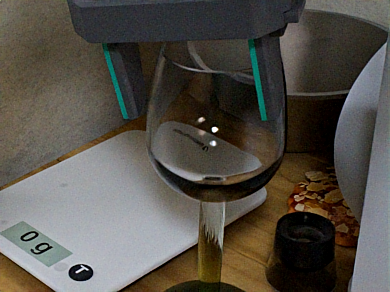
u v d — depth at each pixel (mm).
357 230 666
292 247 607
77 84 854
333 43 856
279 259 620
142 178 740
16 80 798
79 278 626
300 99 714
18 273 669
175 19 447
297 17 434
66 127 864
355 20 842
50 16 799
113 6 457
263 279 643
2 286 657
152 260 642
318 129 755
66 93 848
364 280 496
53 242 669
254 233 692
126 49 497
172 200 708
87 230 680
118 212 699
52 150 862
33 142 841
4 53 777
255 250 673
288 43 875
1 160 821
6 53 779
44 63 814
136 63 512
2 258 687
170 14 447
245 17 431
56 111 847
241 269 654
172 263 666
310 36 868
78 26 483
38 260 651
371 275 485
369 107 518
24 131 827
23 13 776
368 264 488
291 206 705
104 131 905
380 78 517
